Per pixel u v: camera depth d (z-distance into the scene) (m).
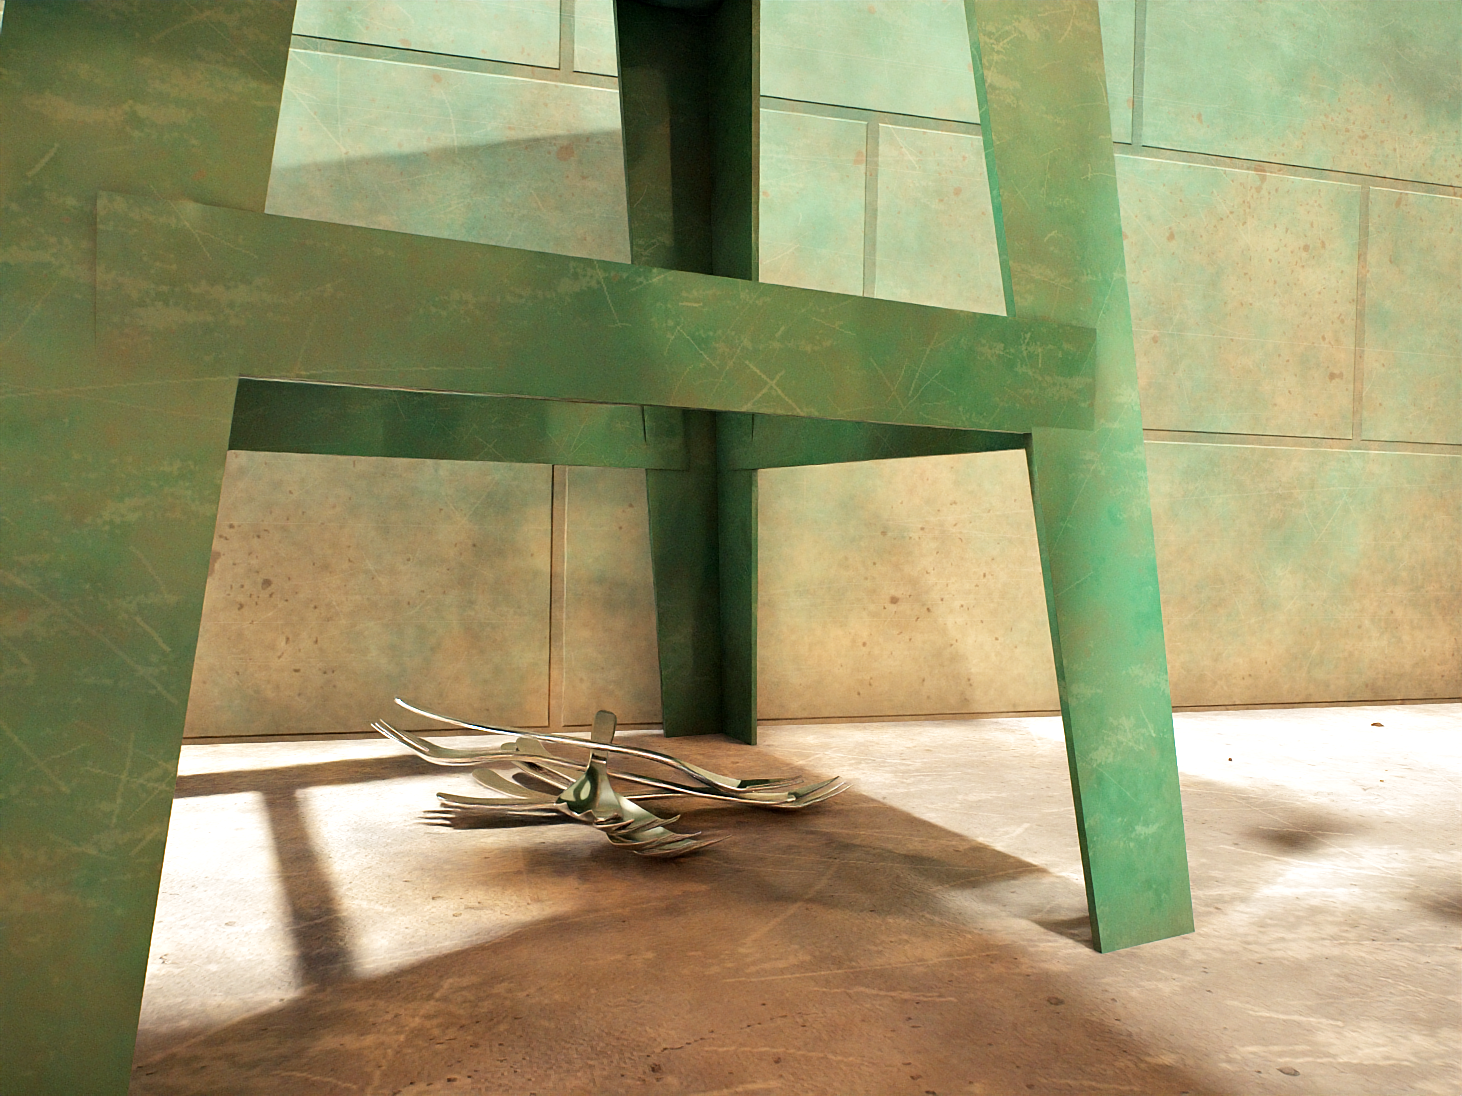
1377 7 0.787
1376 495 0.799
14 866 0.200
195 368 0.220
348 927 0.334
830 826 0.456
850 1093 0.243
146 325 0.215
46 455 0.207
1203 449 0.757
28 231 0.207
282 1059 0.253
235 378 0.223
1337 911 0.366
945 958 0.320
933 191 0.697
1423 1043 0.273
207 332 0.221
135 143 0.217
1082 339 0.334
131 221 0.214
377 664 0.613
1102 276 0.343
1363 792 0.535
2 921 0.199
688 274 0.271
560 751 0.591
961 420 0.313
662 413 0.608
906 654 0.701
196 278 0.219
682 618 0.629
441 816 0.459
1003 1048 0.265
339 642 0.607
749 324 0.279
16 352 0.205
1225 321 0.759
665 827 0.450
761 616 0.674
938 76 0.695
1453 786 0.552
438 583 0.621
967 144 0.702
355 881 0.376
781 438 0.556
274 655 0.598
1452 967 0.321
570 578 0.641
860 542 0.690
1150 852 0.338
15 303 0.206
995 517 0.715
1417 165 0.800
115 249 0.213
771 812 0.476
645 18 0.575
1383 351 0.797
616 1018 0.277
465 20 0.616
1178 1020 0.283
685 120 0.592
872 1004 0.288
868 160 0.684
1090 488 0.335
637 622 0.653
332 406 0.527
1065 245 0.336
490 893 0.367
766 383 0.282
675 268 0.600
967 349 0.313
